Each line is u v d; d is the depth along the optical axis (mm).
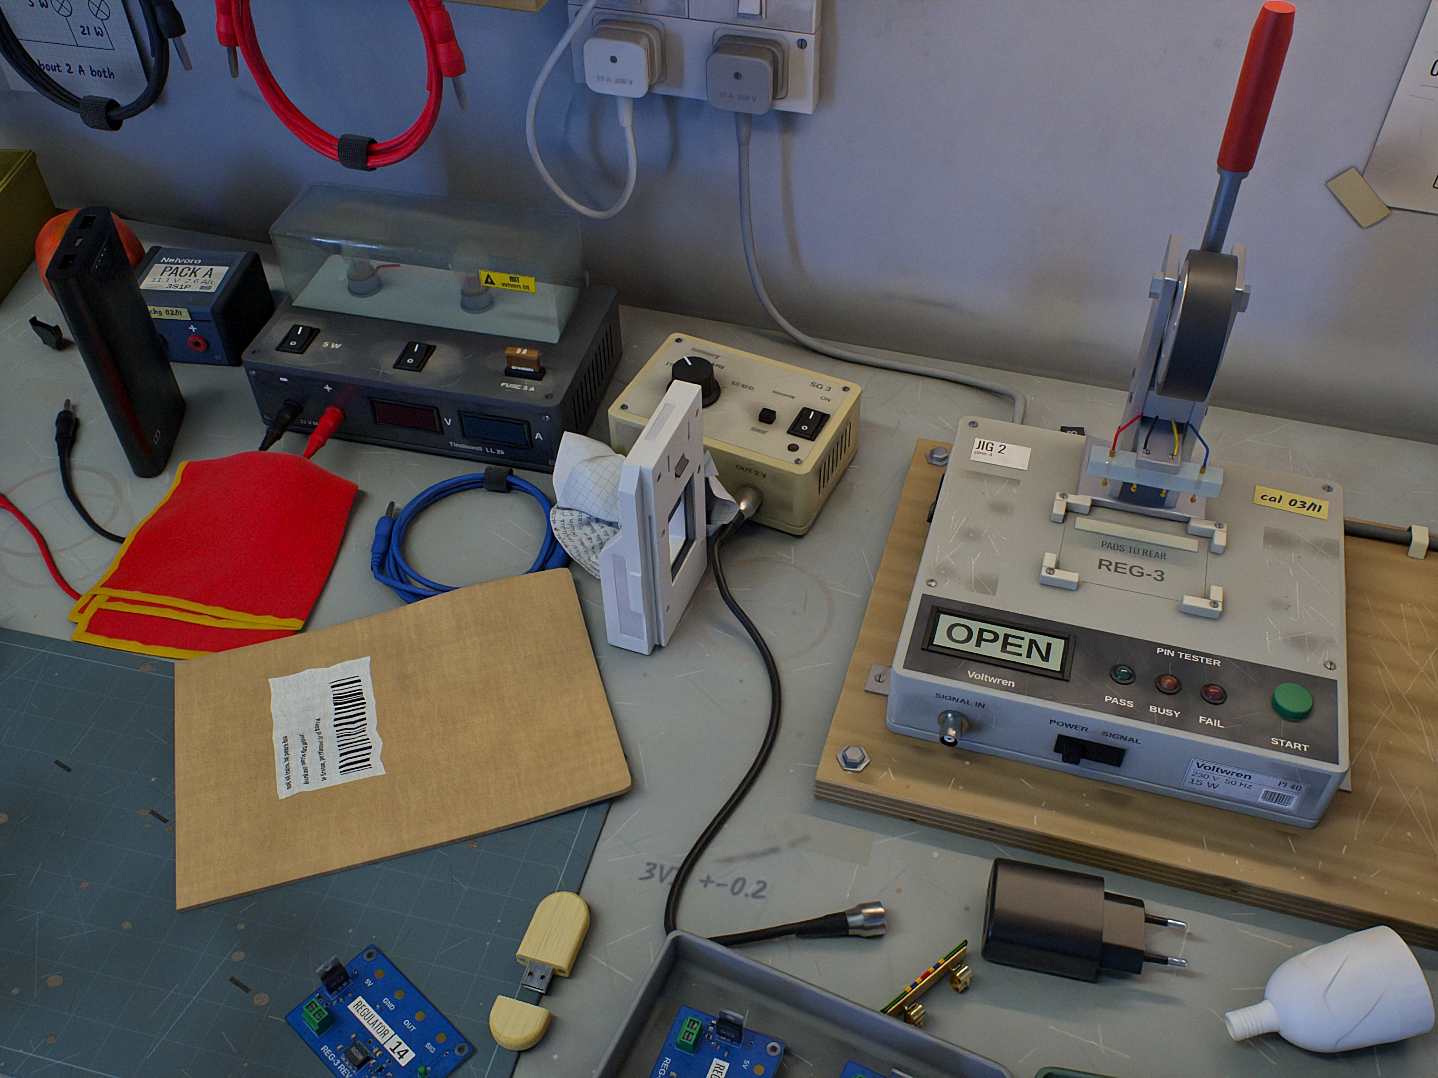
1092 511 687
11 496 797
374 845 622
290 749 660
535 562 742
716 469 712
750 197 857
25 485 803
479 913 601
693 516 703
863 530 768
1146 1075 549
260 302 899
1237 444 815
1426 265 758
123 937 595
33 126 995
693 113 827
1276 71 529
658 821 635
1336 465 801
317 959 586
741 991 573
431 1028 562
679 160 853
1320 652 621
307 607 726
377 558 746
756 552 757
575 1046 560
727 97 765
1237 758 587
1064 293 839
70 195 1034
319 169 944
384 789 643
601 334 820
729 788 648
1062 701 603
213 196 991
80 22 910
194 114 943
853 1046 556
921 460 782
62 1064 555
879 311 889
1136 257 807
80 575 751
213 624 719
